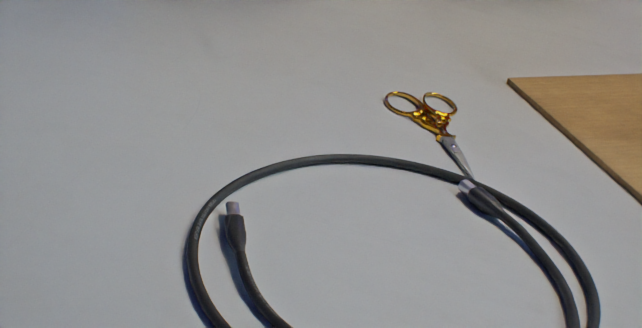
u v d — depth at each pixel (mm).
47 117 505
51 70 552
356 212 474
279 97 569
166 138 506
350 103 578
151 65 578
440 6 751
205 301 389
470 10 754
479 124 581
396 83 613
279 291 410
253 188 478
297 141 527
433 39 688
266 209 463
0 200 435
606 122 604
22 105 512
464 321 413
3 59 554
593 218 506
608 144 577
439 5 752
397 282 430
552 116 598
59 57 568
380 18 707
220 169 488
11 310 373
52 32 596
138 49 595
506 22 743
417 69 638
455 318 414
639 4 837
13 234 415
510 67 667
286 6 698
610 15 798
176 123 522
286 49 631
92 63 568
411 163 516
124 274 403
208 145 507
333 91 588
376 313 408
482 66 660
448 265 448
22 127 492
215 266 418
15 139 481
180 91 555
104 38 601
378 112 573
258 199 470
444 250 458
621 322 431
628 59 717
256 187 479
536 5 790
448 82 628
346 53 642
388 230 465
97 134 499
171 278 406
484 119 588
